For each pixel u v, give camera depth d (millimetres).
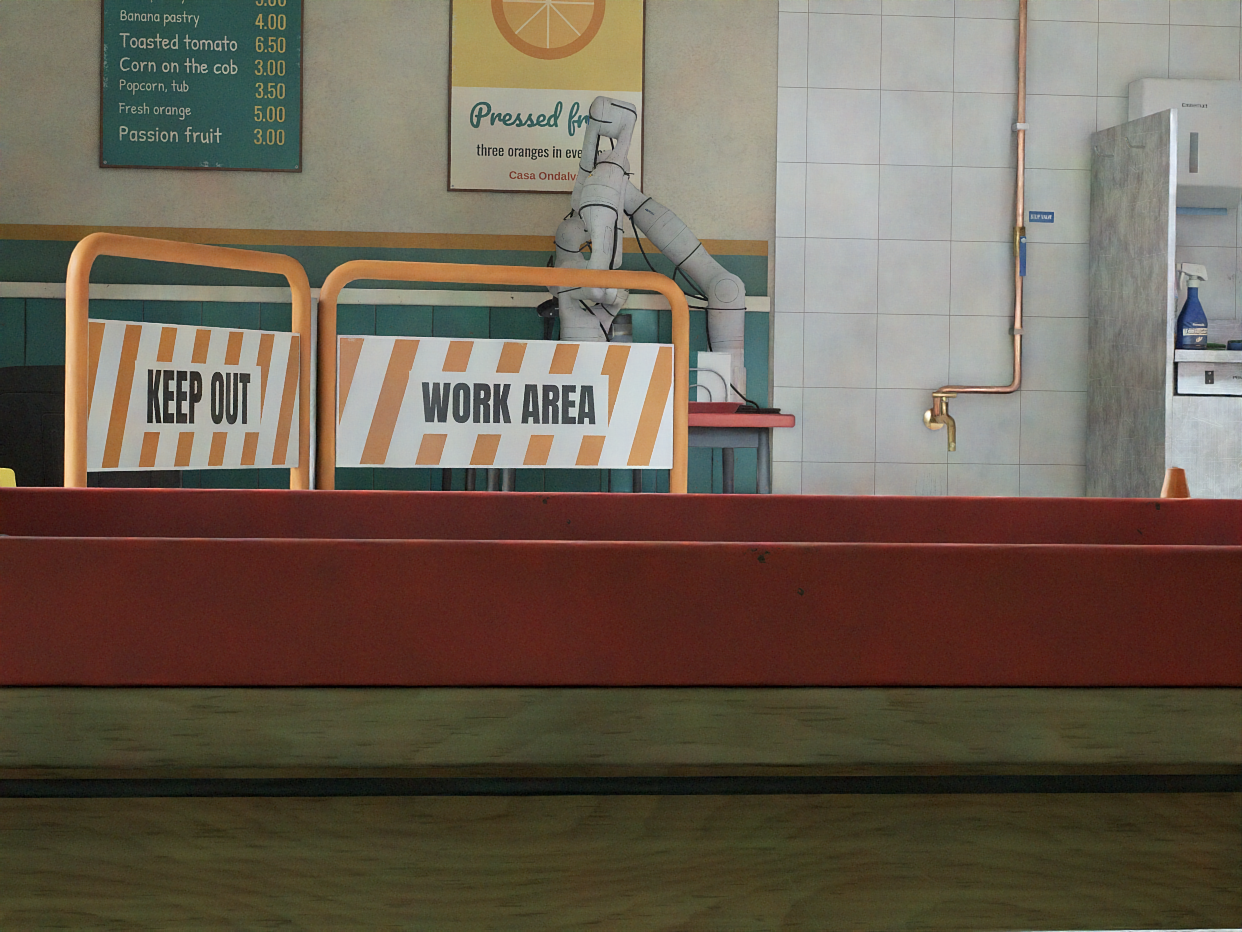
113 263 7487
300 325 4736
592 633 896
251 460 4592
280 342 4672
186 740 879
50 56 7455
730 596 902
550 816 936
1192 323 7343
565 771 936
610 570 896
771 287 7728
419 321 7588
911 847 952
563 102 7628
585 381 5012
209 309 7513
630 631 897
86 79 7469
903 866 952
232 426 4534
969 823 955
